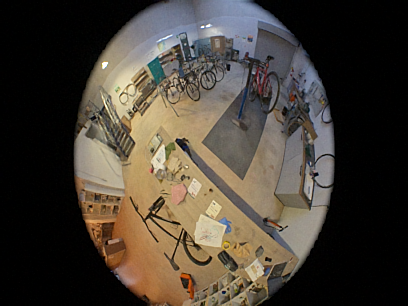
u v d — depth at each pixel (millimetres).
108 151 1874
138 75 2691
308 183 457
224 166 1715
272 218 1088
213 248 495
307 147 549
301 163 674
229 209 598
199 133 2098
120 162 2546
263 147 1664
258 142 1727
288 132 1436
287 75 1756
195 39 3585
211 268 964
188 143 1958
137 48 1462
